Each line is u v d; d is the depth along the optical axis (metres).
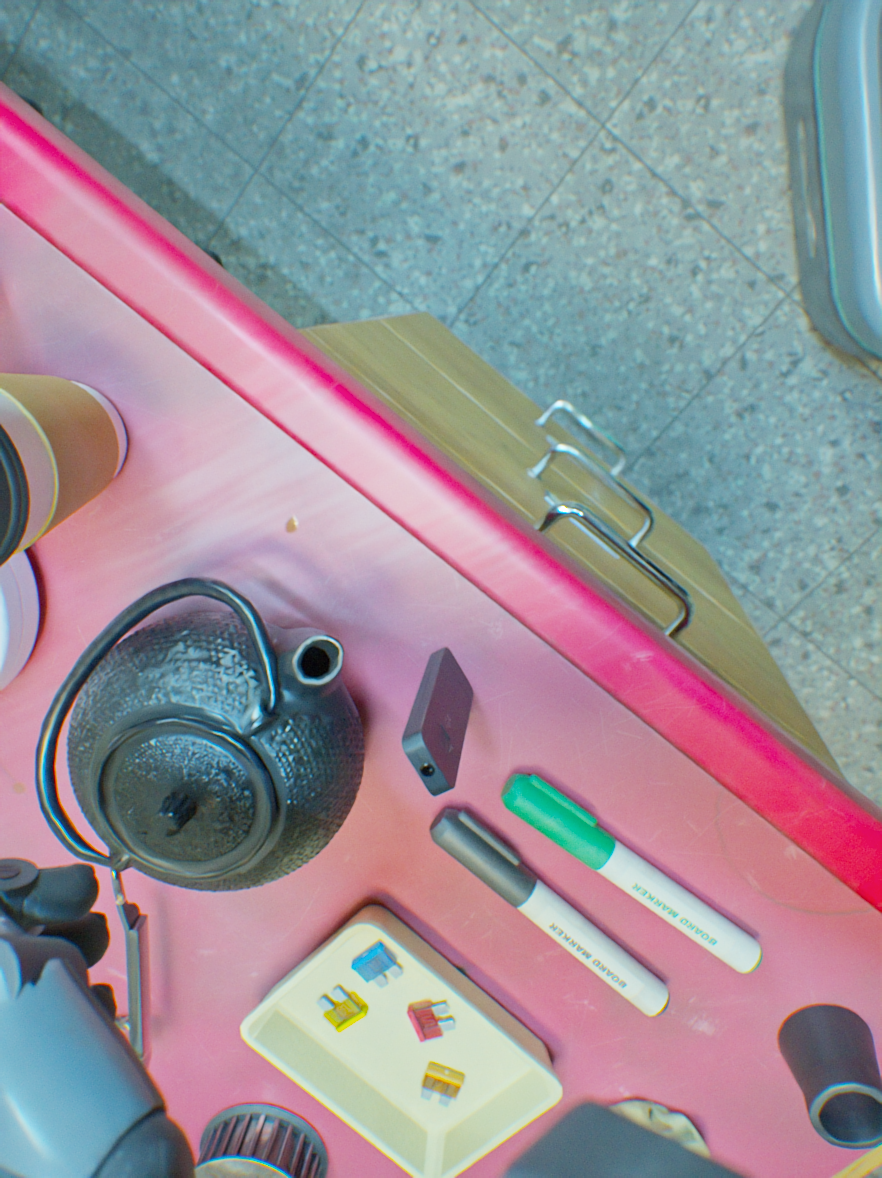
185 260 0.347
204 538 0.376
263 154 1.121
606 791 0.393
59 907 0.243
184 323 0.349
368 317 1.167
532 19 1.046
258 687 0.318
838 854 0.391
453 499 0.361
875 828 0.390
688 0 1.025
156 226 0.349
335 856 0.419
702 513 1.202
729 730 0.379
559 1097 0.418
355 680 0.389
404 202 1.120
